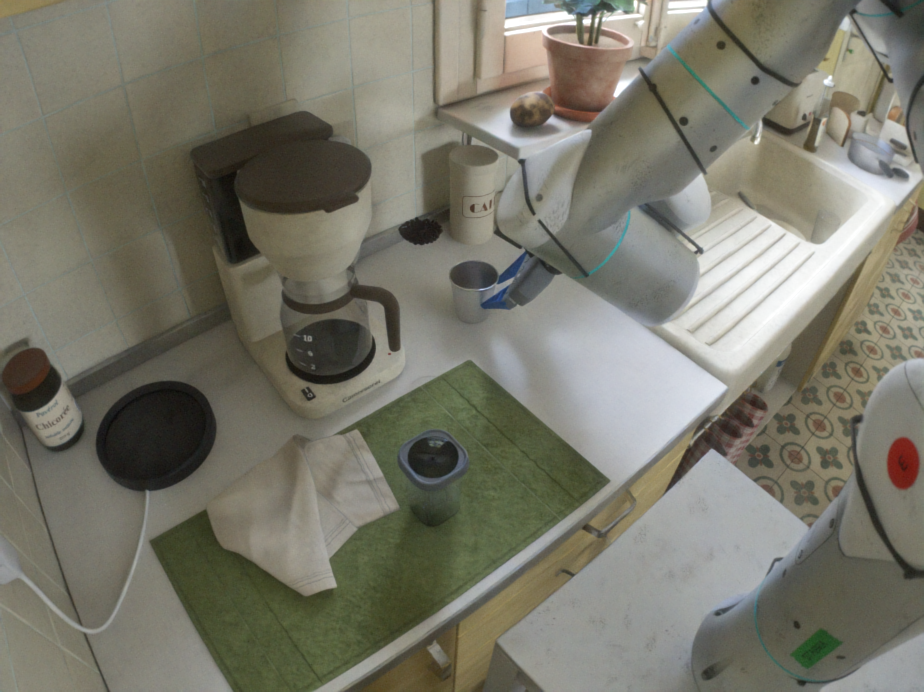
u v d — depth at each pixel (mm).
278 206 604
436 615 617
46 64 559
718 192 1269
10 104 555
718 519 656
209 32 676
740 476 698
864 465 313
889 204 1272
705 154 478
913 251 2690
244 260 783
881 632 324
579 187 525
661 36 1163
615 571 616
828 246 1134
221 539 659
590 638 562
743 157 1560
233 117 773
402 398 835
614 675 531
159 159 736
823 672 386
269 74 769
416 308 972
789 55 399
